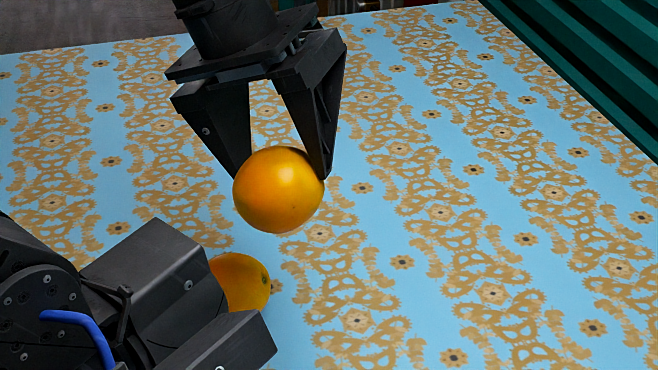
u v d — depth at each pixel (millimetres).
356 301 794
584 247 858
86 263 844
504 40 1269
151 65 1209
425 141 1031
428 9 1369
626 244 862
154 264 456
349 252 855
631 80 1230
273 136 1044
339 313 781
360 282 817
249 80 582
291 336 757
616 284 811
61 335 389
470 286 811
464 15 1347
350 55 1230
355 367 725
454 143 1027
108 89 1149
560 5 1427
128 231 887
